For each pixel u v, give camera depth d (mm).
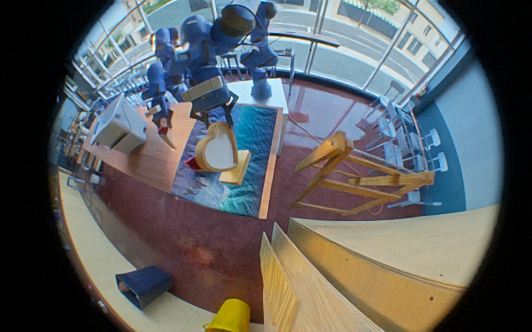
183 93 197
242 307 954
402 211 1542
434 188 1323
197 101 254
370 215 1534
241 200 546
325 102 2175
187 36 168
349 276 244
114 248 931
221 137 312
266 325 530
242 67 2217
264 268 894
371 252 241
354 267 243
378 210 1557
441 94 1000
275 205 1560
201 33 181
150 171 558
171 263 1161
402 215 1518
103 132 300
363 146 1905
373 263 189
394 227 645
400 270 114
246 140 641
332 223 1137
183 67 200
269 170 597
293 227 1174
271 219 1501
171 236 1309
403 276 102
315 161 794
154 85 351
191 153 606
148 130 652
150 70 312
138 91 2351
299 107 2087
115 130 367
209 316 846
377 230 603
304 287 308
